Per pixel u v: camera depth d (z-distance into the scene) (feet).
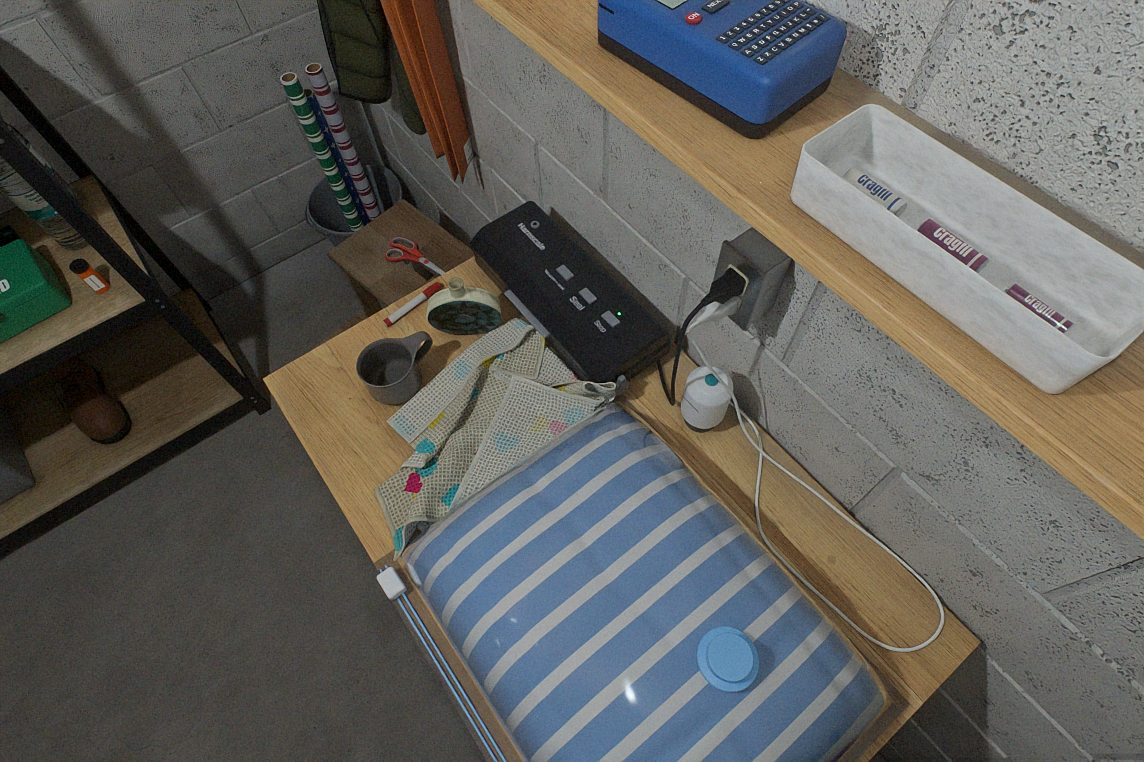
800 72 1.637
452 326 3.677
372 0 4.131
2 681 5.213
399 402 3.492
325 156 5.878
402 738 4.921
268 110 6.063
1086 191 1.548
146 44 5.100
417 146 5.799
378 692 5.084
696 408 3.153
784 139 1.744
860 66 1.839
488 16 3.426
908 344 1.457
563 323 3.462
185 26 5.178
